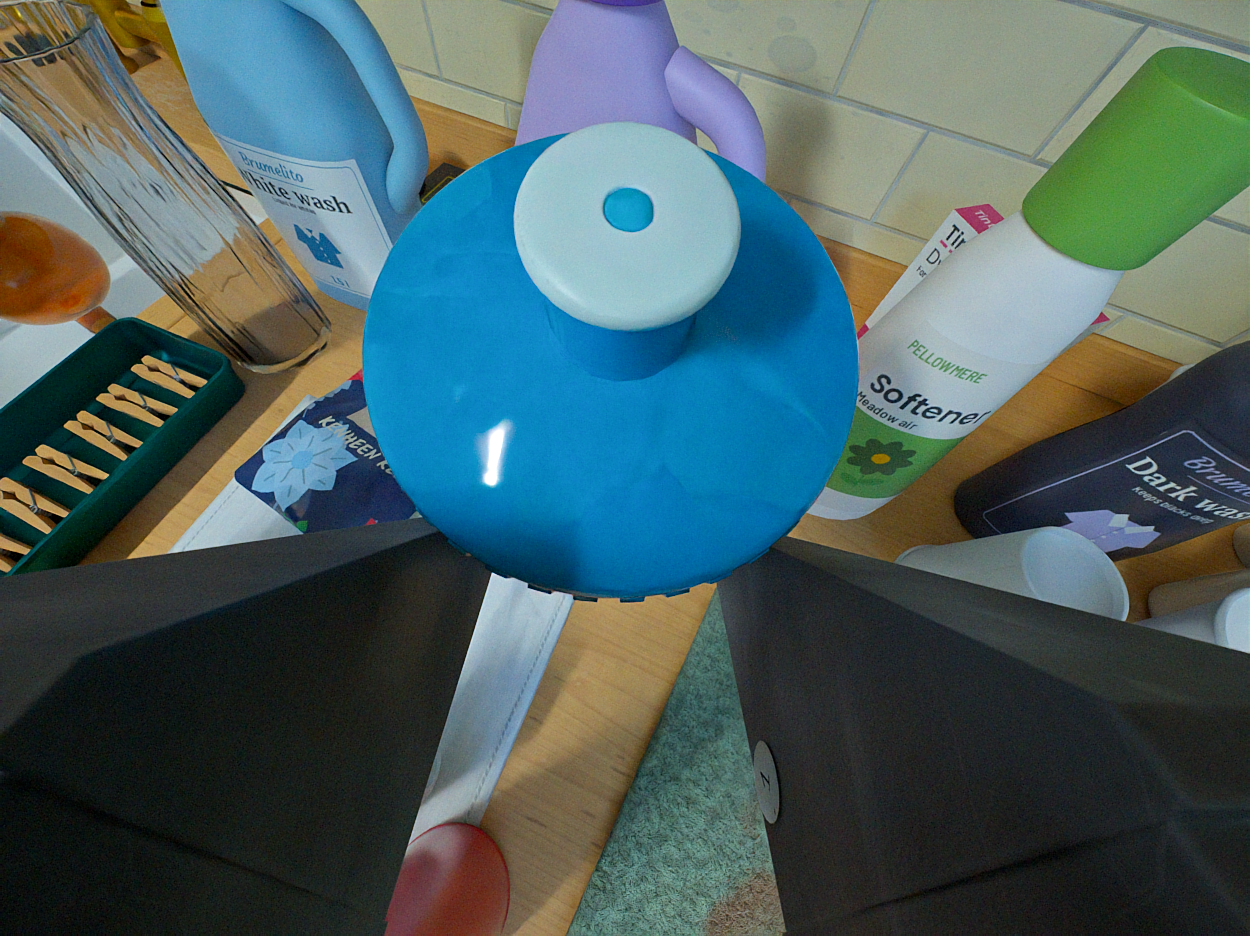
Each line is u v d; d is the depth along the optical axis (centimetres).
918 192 35.2
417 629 6.6
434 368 5.3
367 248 32.4
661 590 5.3
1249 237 29.3
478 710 26.4
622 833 24.0
